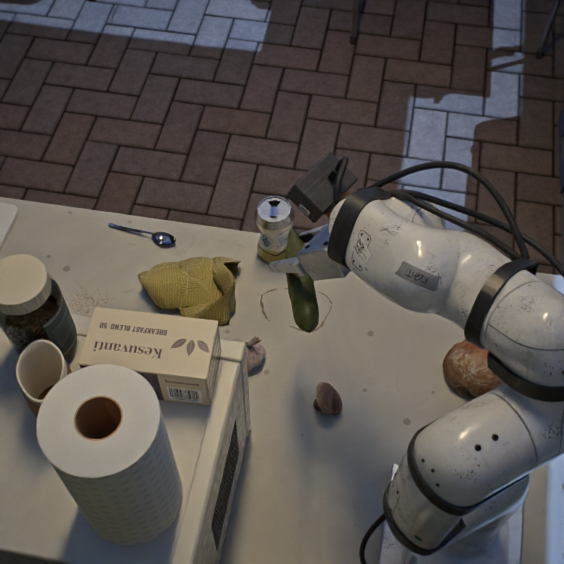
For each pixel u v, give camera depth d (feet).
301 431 3.989
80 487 2.351
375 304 4.397
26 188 8.116
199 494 2.940
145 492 2.495
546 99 8.716
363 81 8.904
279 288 4.464
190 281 4.325
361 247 2.549
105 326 3.068
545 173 8.127
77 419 2.380
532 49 9.162
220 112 8.662
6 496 2.945
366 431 3.984
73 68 9.078
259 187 8.067
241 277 4.508
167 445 2.523
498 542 3.383
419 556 3.355
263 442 3.959
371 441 3.955
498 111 8.619
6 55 9.213
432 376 4.149
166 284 4.297
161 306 4.326
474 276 2.343
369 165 8.221
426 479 2.298
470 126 8.497
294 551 3.663
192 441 3.055
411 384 4.125
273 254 4.453
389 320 4.340
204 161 8.268
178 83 8.943
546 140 8.374
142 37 9.366
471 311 2.290
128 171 8.211
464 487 2.219
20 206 4.814
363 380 4.141
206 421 3.101
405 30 9.370
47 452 2.299
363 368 4.180
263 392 4.110
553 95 8.741
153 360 2.983
